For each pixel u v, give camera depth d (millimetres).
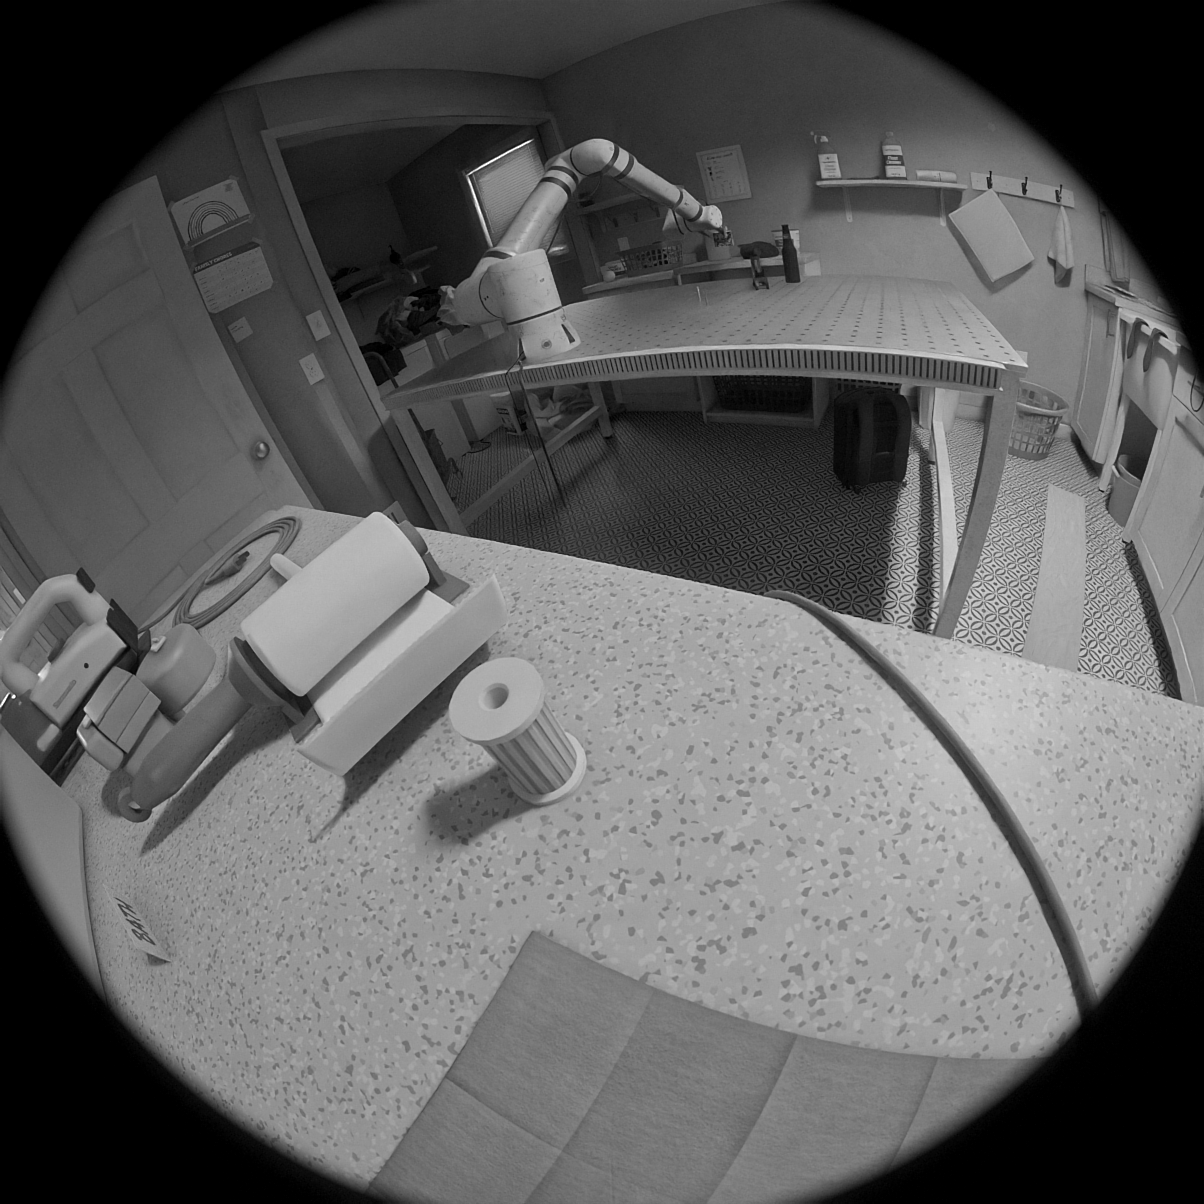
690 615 205
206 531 1134
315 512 476
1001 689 131
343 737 144
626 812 145
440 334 2756
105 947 111
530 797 154
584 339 1168
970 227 1236
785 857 119
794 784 136
